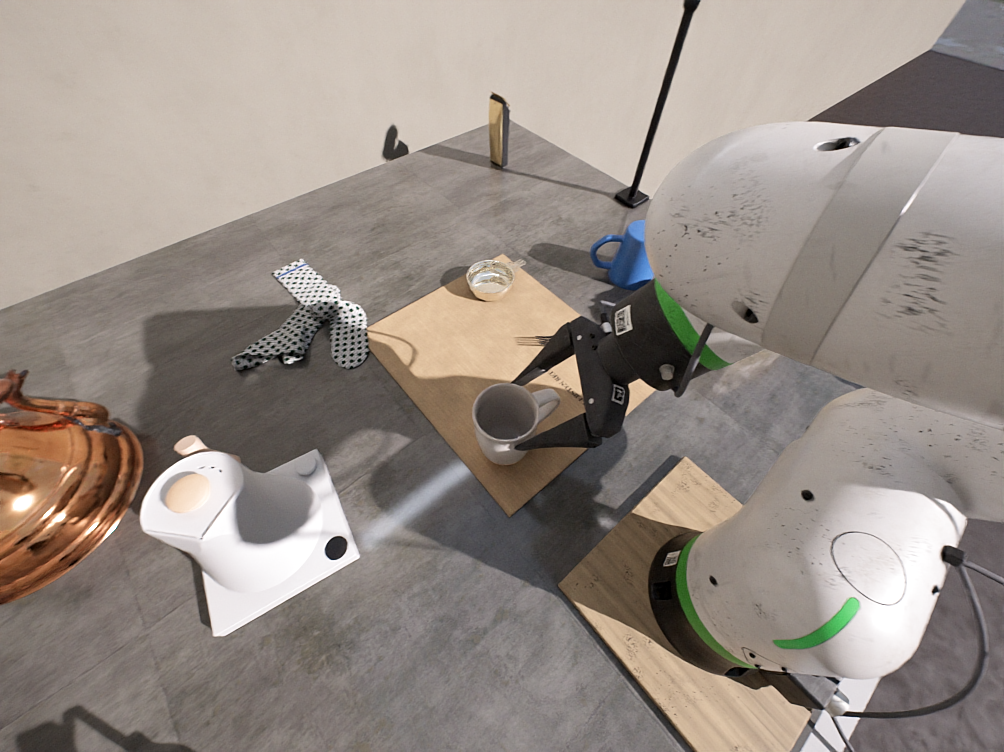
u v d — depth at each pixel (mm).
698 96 1950
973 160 137
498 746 422
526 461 596
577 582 501
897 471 324
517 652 468
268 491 444
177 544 385
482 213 945
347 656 464
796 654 297
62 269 847
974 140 144
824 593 277
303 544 483
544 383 674
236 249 859
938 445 331
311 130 976
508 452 521
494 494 568
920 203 139
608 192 1002
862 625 266
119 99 741
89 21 662
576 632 480
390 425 631
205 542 378
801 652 290
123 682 447
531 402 535
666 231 199
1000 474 302
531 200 977
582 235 904
